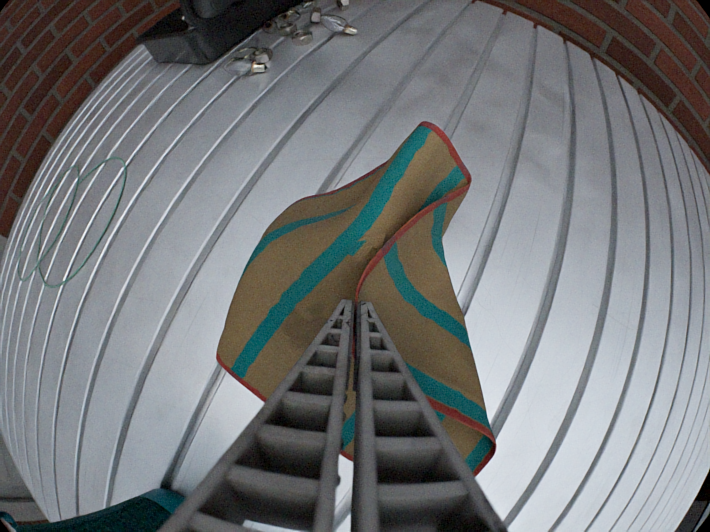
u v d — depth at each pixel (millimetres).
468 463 145
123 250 212
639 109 237
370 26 285
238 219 209
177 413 168
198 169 232
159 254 207
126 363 181
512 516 130
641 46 199
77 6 216
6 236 386
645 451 116
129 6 411
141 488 146
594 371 154
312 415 54
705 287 149
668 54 142
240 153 229
